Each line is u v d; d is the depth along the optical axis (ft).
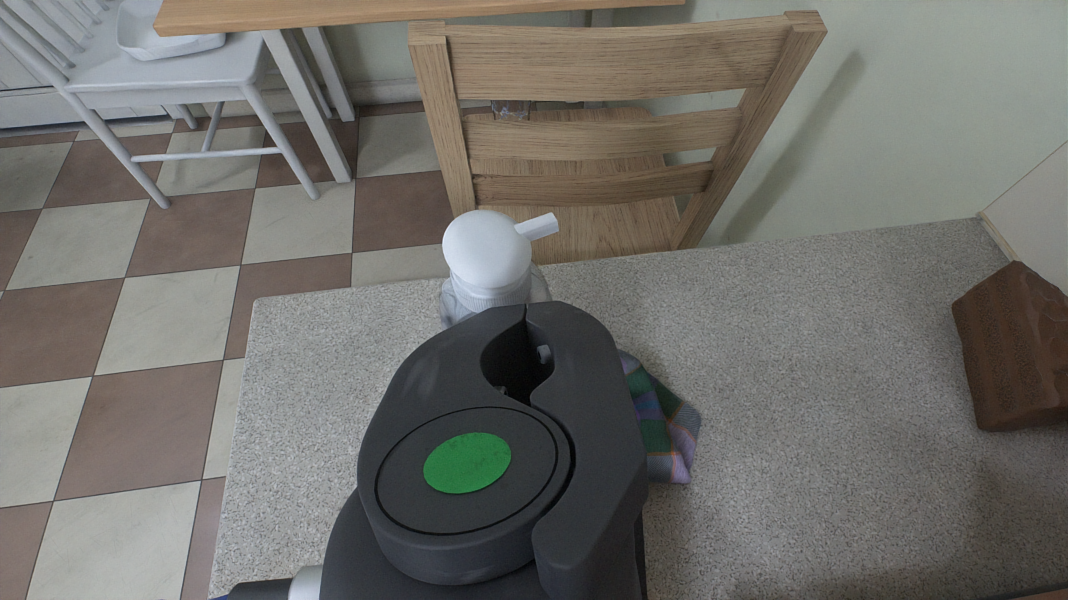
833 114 2.024
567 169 3.468
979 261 1.358
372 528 0.325
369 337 1.189
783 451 1.076
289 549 0.953
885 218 1.828
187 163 5.391
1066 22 1.182
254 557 0.944
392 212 5.112
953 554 0.979
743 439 1.087
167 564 3.438
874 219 1.882
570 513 0.299
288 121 5.773
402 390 0.438
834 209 2.097
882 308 1.271
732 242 3.054
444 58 1.602
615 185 2.345
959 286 1.313
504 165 3.472
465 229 0.674
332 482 1.018
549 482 0.323
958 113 1.490
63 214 4.986
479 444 0.363
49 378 4.102
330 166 5.076
